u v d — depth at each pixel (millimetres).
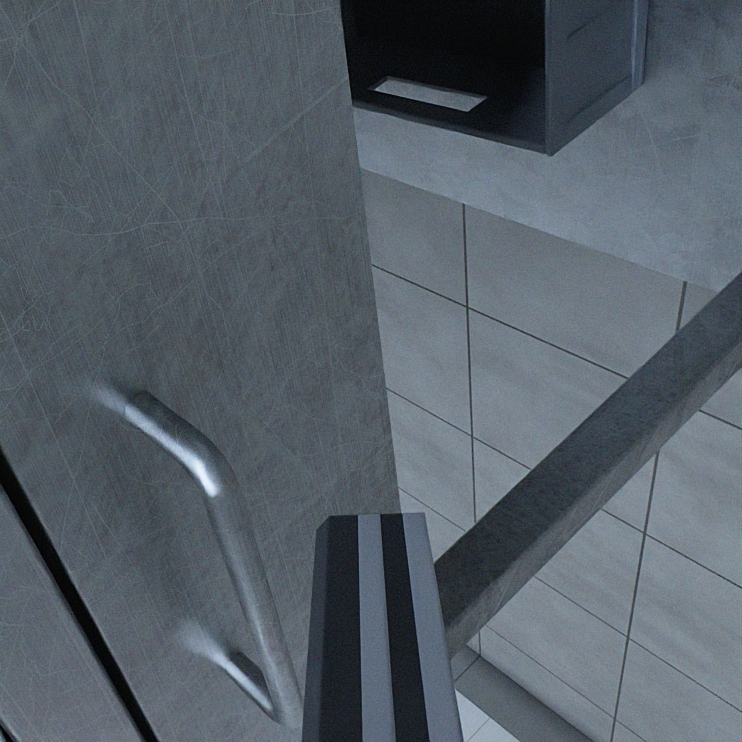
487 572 601
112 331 262
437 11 837
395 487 401
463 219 1271
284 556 370
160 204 253
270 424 327
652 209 782
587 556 1491
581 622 1619
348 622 103
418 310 1476
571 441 659
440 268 1371
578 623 1629
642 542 1360
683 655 1438
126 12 221
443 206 1288
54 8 210
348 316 328
